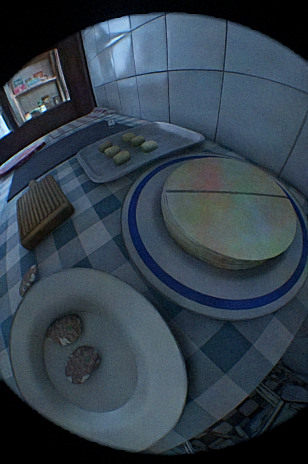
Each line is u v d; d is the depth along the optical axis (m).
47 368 0.063
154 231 0.119
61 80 0.771
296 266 0.094
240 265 0.097
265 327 0.086
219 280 0.095
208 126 0.253
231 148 0.248
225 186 0.119
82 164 0.194
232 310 0.081
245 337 0.084
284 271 0.093
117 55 0.241
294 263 0.096
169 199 0.111
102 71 0.343
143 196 0.140
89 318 0.091
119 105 0.434
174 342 0.072
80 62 0.377
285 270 0.094
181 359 0.066
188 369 0.075
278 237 0.090
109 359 0.076
